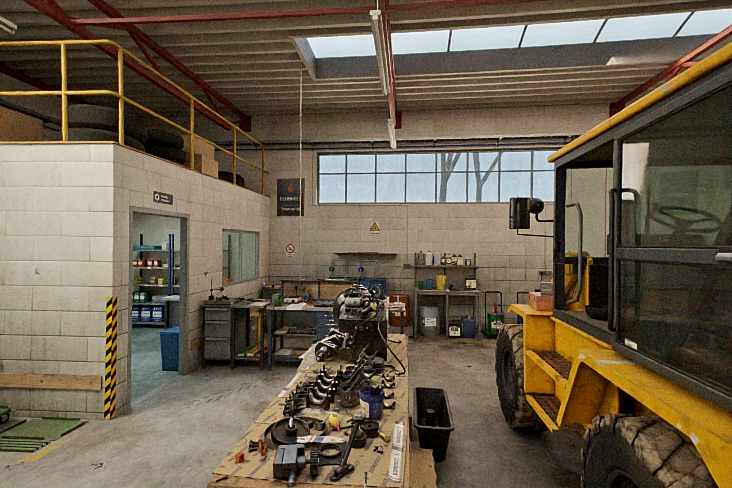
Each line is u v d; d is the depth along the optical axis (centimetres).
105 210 380.3
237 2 433.2
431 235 764.9
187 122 821.5
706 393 143.3
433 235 764.5
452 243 760.4
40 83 663.4
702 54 560.0
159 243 829.0
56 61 600.9
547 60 582.7
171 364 521.1
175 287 825.2
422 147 766.7
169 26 493.5
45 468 302.5
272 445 161.7
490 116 752.1
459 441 340.8
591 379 228.1
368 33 488.8
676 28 552.9
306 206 793.2
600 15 455.9
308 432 168.7
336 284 566.1
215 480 142.4
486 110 752.9
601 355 205.7
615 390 221.2
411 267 769.4
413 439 343.0
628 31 558.6
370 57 612.3
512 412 351.0
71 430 359.1
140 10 467.0
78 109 422.9
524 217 305.1
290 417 176.5
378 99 713.7
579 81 647.3
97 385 379.5
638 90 655.3
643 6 450.9
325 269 789.0
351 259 782.9
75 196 383.8
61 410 385.5
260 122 803.8
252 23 481.6
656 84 660.4
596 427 197.7
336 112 781.3
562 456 320.6
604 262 297.6
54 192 386.2
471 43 584.8
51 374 384.9
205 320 529.9
